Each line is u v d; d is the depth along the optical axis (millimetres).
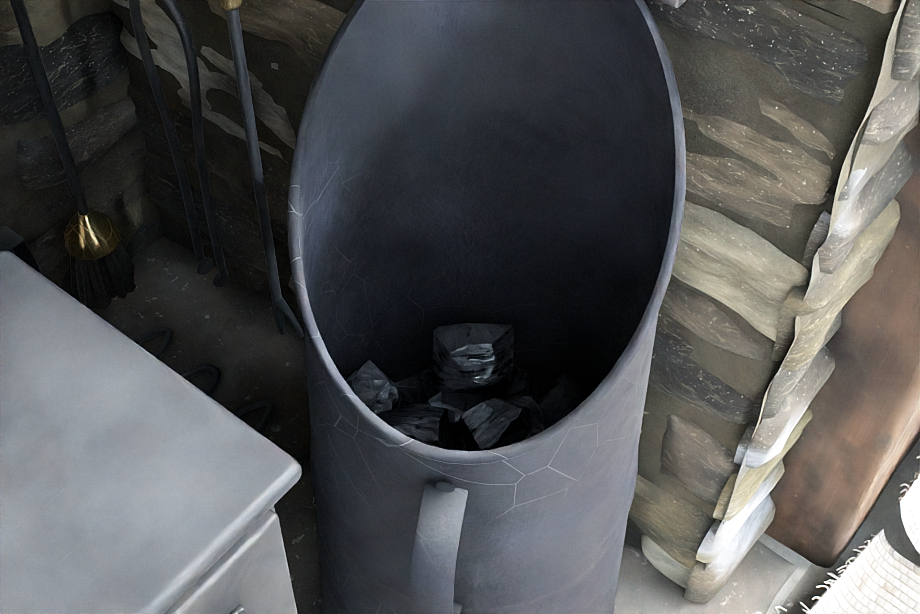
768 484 960
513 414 769
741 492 889
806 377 845
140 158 1149
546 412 781
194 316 1176
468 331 811
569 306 801
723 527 924
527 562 709
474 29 644
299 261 621
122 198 1152
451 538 636
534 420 814
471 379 811
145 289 1195
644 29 593
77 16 1000
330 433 680
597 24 617
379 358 846
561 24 631
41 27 973
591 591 791
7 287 647
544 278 795
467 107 689
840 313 829
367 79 642
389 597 758
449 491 642
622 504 751
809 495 980
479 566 704
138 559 554
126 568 552
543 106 680
